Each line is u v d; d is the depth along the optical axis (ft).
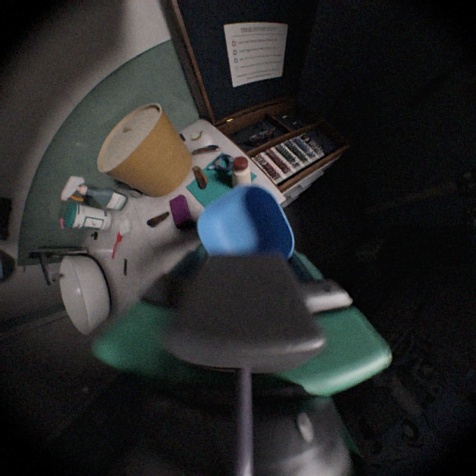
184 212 1.008
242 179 0.891
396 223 3.225
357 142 2.603
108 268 1.084
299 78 0.930
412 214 2.356
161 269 1.072
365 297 3.799
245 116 1.284
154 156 0.649
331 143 1.432
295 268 0.331
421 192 1.391
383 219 3.815
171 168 0.873
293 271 0.343
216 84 0.754
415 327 1.667
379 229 3.979
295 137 1.392
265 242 0.500
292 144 1.301
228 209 0.476
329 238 4.011
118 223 1.118
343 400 1.277
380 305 3.723
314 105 1.882
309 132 1.448
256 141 1.308
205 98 0.831
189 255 0.333
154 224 1.078
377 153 2.561
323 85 1.293
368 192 3.934
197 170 1.079
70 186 0.435
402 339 1.148
